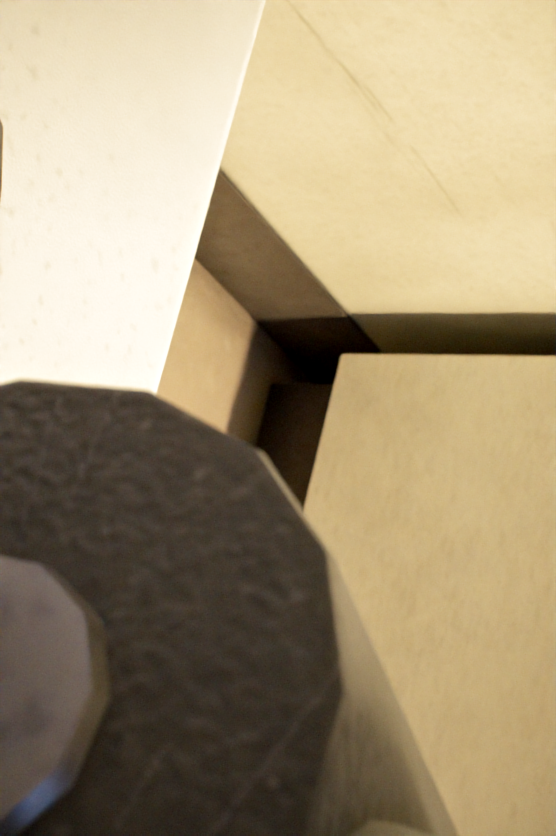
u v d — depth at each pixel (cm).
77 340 19.6
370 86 130.1
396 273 155.8
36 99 19.0
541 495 148.0
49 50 19.1
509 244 146.4
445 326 163.0
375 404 158.9
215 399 165.1
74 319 19.6
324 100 133.3
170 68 21.1
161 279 21.0
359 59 127.3
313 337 170.9
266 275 161.2
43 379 19.1
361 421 158.8
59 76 19.3
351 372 161.5
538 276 150.3
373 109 132.8
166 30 21.0
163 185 21.0
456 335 164.2
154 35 20.8
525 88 125.8
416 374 158.4
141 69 20.6
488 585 146.6
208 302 163.8
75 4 19.5
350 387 160.8
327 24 124.4
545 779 137.7
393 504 153.8
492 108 129.0
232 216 152.4
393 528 152.8
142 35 20.6
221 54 22.0
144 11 20.6
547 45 120.7
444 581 148.5
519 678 142.1
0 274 18.5
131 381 20.5
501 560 147.1
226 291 166.4
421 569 149.9
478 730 141.7
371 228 149.4
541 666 141.7
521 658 142.7
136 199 20.5
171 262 21.2
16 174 18.7
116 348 20.3
